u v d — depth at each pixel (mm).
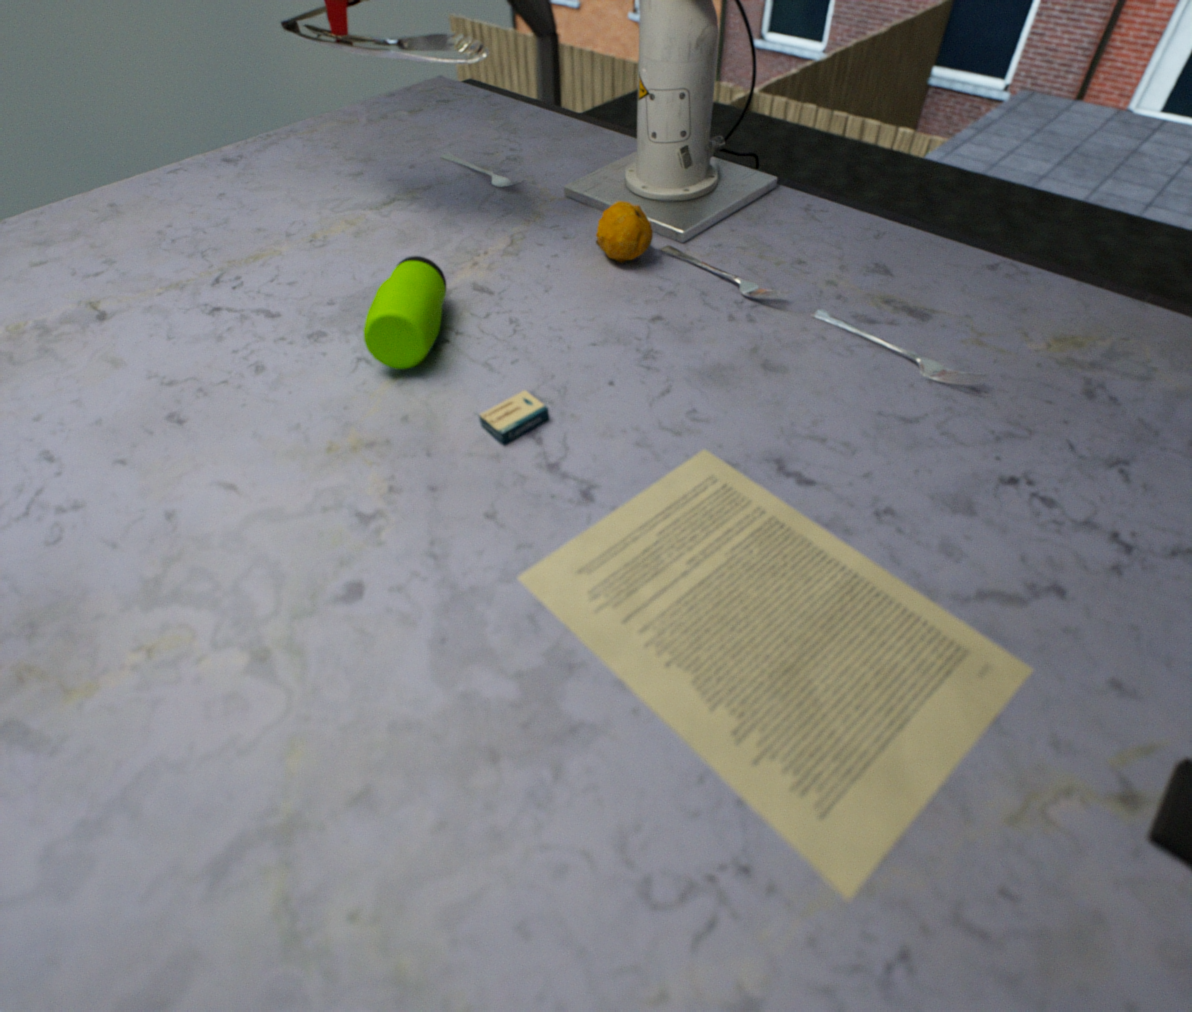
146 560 563
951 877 396
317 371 727
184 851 414
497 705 472
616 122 3616
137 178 1064
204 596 538
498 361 731
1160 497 583
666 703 470
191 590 542
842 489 598
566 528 575
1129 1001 356
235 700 479
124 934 386
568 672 487
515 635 508
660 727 459
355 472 625
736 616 514
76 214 986
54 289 850
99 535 582
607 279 835
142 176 1068
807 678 480
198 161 1102
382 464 631
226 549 569
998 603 517
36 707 479
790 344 739
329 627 516
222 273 866
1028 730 452
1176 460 611
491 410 655
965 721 457
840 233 897
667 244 888
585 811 424
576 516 584
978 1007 356
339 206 983
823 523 573
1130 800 422
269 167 1079
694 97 861
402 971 371
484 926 385
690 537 566
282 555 563
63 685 489
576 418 667
